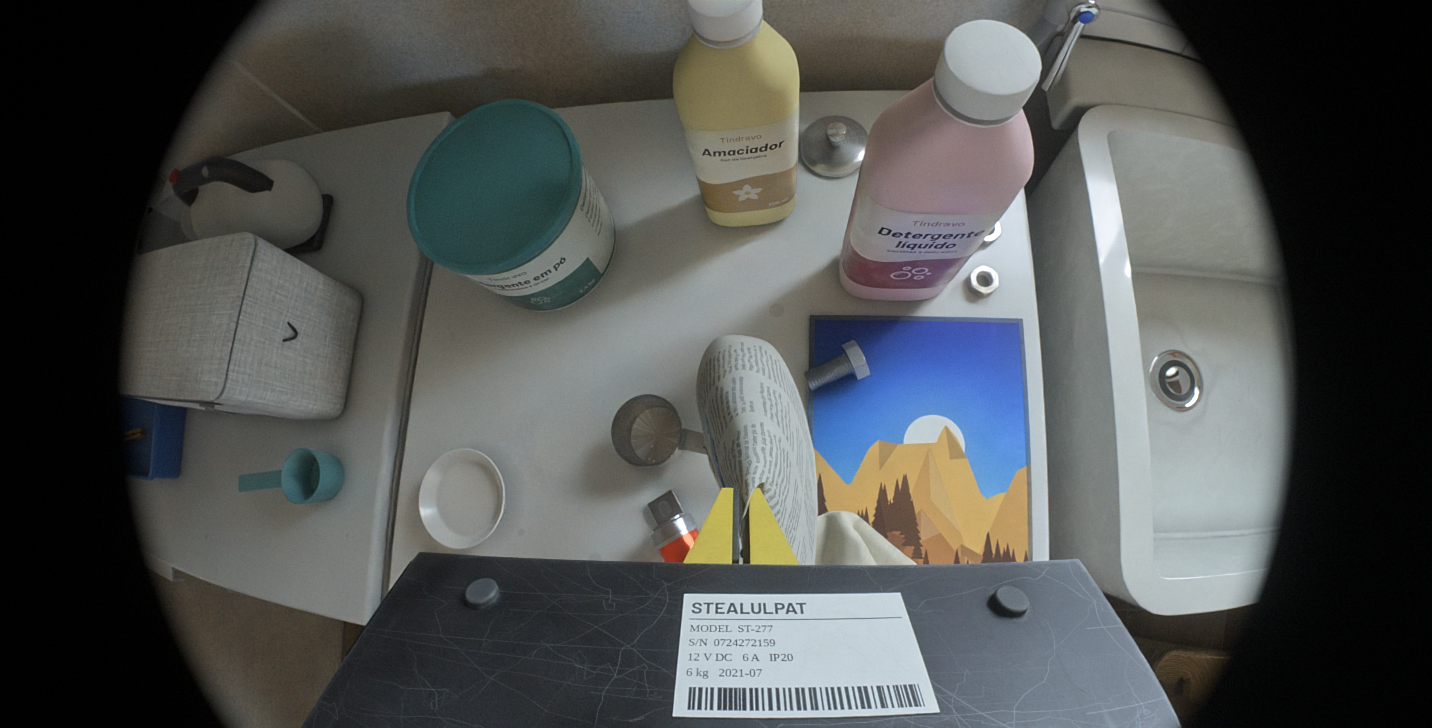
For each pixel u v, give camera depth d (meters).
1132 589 0.368
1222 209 0.521
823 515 0.417
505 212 0.387
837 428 0.433
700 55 0.296
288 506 0.503
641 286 0.488
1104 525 0.403
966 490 0.408
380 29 0.513
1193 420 0.641
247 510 0.511
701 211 0.494
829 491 0.424
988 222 0.307
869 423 0.430
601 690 0.075
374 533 0.484
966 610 0.085
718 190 0.419
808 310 0.460
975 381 0.423
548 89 0.619
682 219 0.495
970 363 0.426
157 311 0.398
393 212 0.552
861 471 0.423
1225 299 0.662
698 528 0.438
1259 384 0.631
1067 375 0.480
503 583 0.094
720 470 0.205
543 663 0.079
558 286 0.449
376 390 0.511
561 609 0.089
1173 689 1.017
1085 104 0.452
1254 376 0.634
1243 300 0.656
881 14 0.484
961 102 0.221
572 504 0.458
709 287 0.478
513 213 0.386
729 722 0.070
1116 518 0.385
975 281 0.433
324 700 0.071
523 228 0.382
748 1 0.260
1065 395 0.484
